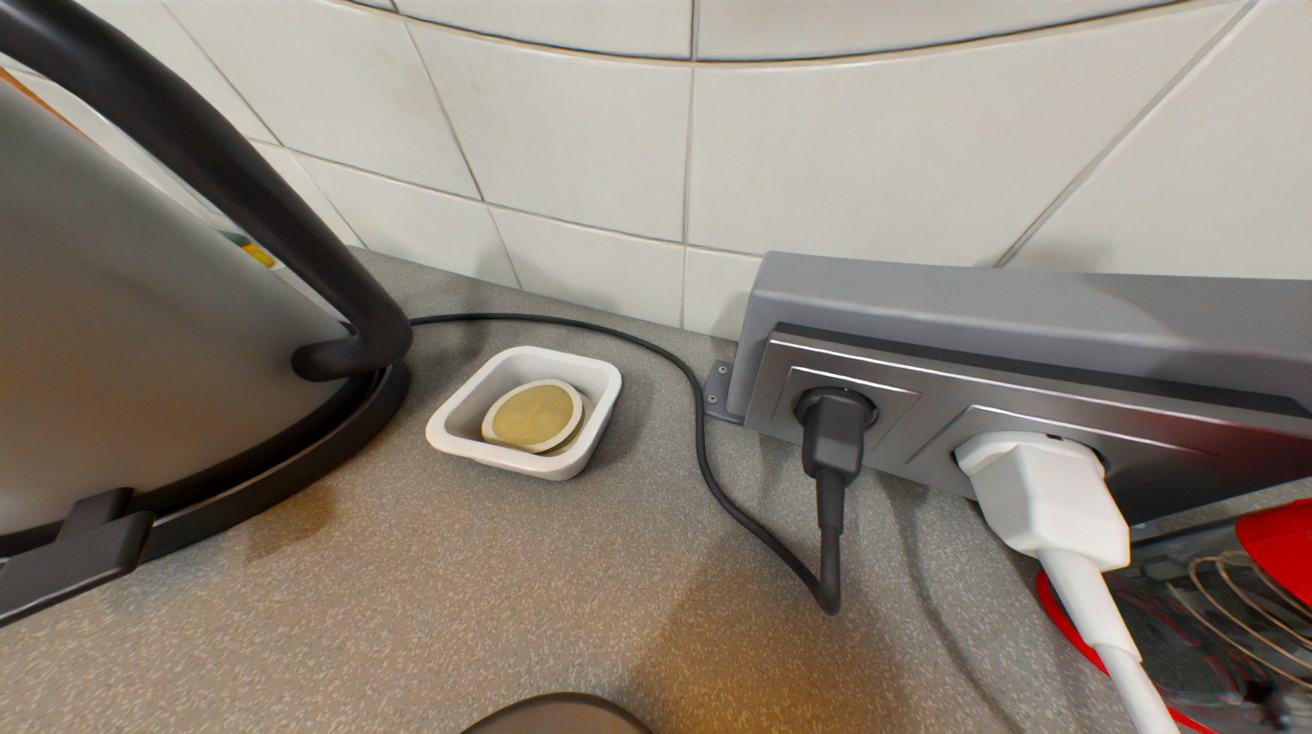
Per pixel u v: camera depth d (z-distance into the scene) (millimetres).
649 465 244
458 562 208
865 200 237
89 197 187
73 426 190
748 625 186
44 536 208
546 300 387
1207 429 149
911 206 233
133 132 154
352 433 252
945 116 206
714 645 181
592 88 251
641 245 314
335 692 180
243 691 185
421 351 329
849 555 208
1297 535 139
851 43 200
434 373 310
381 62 300
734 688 173
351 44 301
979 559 211
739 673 175
